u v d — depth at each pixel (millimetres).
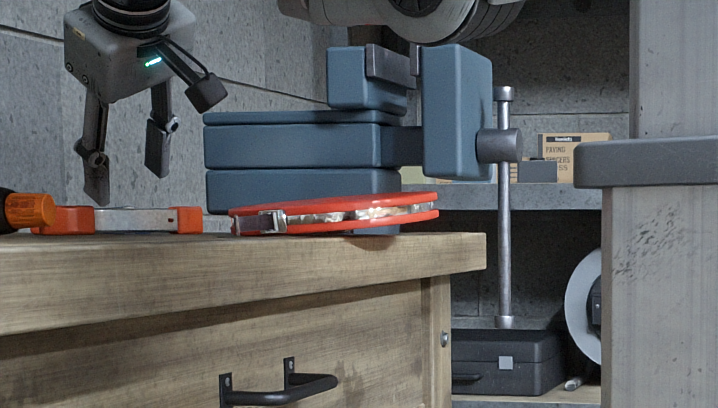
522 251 2997
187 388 845
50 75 1722
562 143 2766
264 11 2372
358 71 1172
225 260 812
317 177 1214
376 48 1170
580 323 2709
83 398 725
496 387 2648
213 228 2192
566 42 2915
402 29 918
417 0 899
